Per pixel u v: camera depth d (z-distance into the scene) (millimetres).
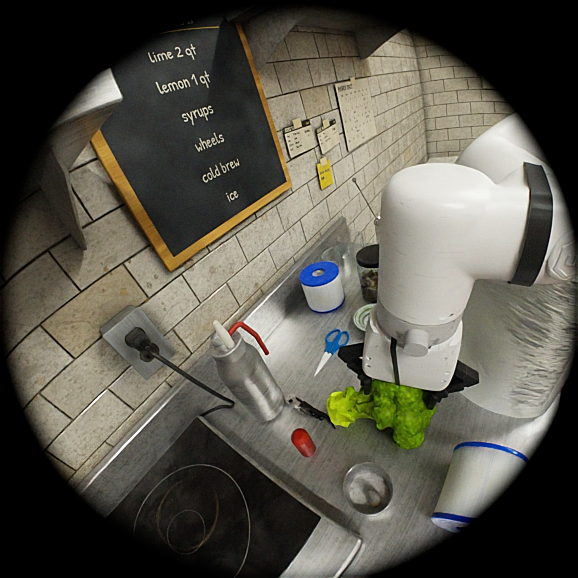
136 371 453
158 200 416
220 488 360
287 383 555
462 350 414
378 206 1165
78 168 330
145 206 402
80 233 284
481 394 383
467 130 1465
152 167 397
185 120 421
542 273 138
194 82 415
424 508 312
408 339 198
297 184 706
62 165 172
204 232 496
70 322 357
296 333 667
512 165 149
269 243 663
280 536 290
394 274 182
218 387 582
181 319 509
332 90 753
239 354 401
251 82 506
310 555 266
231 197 529
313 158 740
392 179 163
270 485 346
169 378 508
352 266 828
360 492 355
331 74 735
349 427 442
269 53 480
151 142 387
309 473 401
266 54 484
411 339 196
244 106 507
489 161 167
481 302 348
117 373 425
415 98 1381
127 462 433
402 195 147
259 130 550
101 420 411
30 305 310
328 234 836
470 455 276
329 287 645
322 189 802
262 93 535
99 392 404
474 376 265
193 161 450
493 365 345
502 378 338
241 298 622
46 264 320
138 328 397
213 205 500
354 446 414
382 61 990
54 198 264
